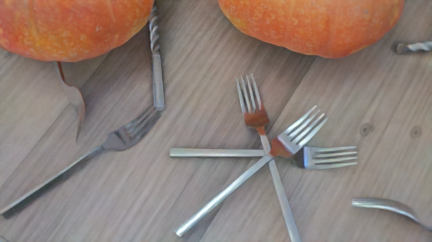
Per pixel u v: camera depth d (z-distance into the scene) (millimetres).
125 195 497
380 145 505
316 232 473
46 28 451
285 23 446
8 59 567
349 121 517
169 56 558
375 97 526
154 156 512
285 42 464
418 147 502
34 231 487
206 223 482
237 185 477
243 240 474
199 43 563
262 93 534
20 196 502
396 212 477
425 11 565
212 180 499
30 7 448
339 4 433
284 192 472
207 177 500
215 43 562
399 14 477
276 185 476
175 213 487
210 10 580
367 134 510
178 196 494
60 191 502
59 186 504
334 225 475
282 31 452
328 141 509
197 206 489
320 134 512
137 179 503
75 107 534
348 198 485
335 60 546
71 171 503
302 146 497
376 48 549
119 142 508
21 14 449
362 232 471
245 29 481
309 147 506
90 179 505
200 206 489
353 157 488
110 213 490
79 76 554
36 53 473
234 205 488
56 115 536
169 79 547
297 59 549
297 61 548
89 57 490
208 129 521
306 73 541
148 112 532
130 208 491
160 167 507
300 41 452
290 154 493
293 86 536
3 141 527
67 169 501
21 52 476
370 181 490
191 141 516
